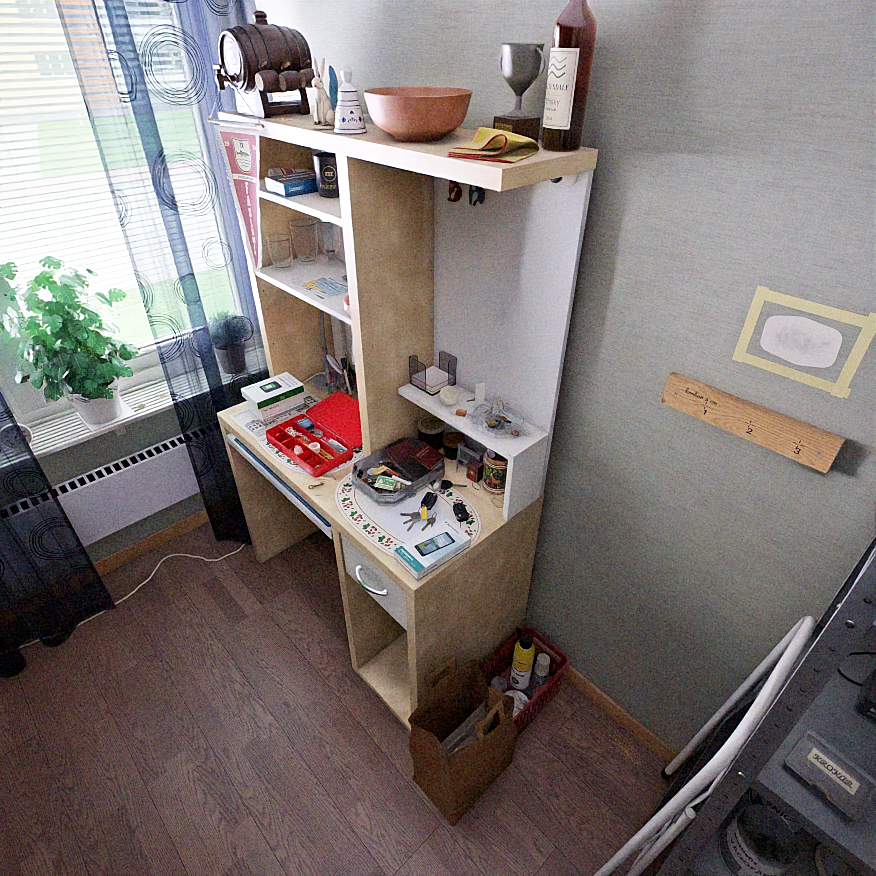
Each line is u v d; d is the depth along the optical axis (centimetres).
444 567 139.6
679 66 95.8
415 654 149.6
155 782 168.8
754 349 105.5
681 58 95.1
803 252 93.5
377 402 162.1
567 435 149.9
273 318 190.5
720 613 136.4
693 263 107.4
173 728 181.9
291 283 168.4
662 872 125.3
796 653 102.1
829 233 89.8
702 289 108.1
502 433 147.3
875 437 96.7
